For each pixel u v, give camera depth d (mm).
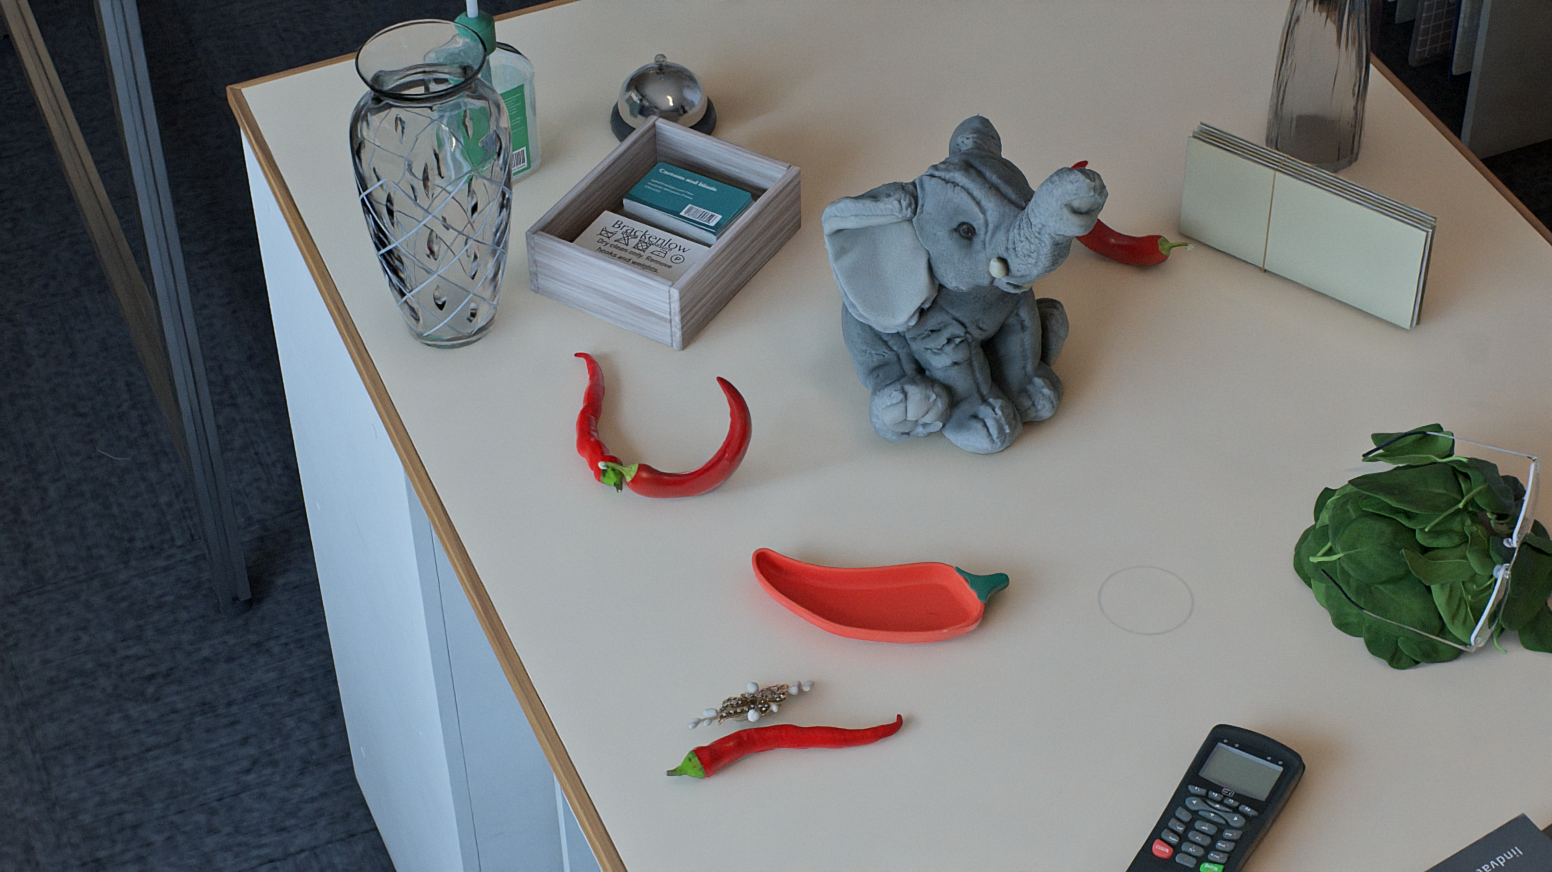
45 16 4100
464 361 2148
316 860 2936
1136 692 1891
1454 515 1893
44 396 3479
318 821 2975
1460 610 1887
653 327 2152
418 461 2068
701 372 2134
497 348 2159
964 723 1874
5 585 3237
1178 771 1839
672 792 1834
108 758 3041
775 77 2411
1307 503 2020
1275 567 1974
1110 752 1852
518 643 1933
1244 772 1813
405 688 2450
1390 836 1794
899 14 2478
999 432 2039
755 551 1970
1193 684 1895
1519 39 3668
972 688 1896
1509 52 3676
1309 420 2085
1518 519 1912
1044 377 2076
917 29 2460
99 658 3151
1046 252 1909
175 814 2983
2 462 3392
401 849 2825
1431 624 1886
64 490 3354
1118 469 2050
